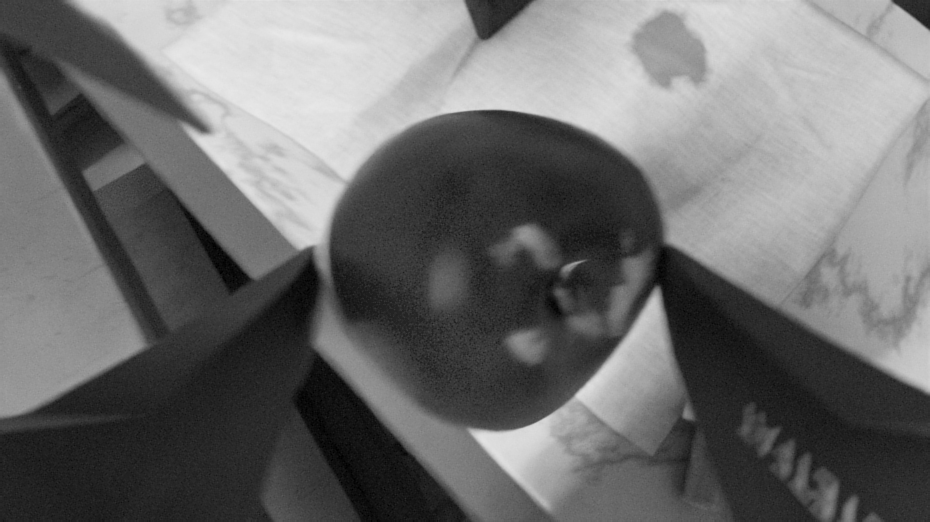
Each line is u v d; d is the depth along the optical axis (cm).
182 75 36.4
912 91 36.6
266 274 11.3
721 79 36.7
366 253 10.5
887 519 6.6
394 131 35.6
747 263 34.1
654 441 31.8
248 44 36.8
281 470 86.9
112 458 6.9
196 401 8.4
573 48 37.0
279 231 35.5
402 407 33.3
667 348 32.9
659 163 35.4
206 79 36.2
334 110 35.9
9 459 5.6
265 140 35.5
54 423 6.4
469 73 36.6
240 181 34.9
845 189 35.1
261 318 10.0
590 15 37.6
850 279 34.0
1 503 5.5
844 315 33.5
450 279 9.6
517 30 37.3
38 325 32.7
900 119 36.2
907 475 6.2
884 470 6.5
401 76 36.5
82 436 6.4
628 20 37.5
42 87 106.5
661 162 35.4
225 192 36.0
